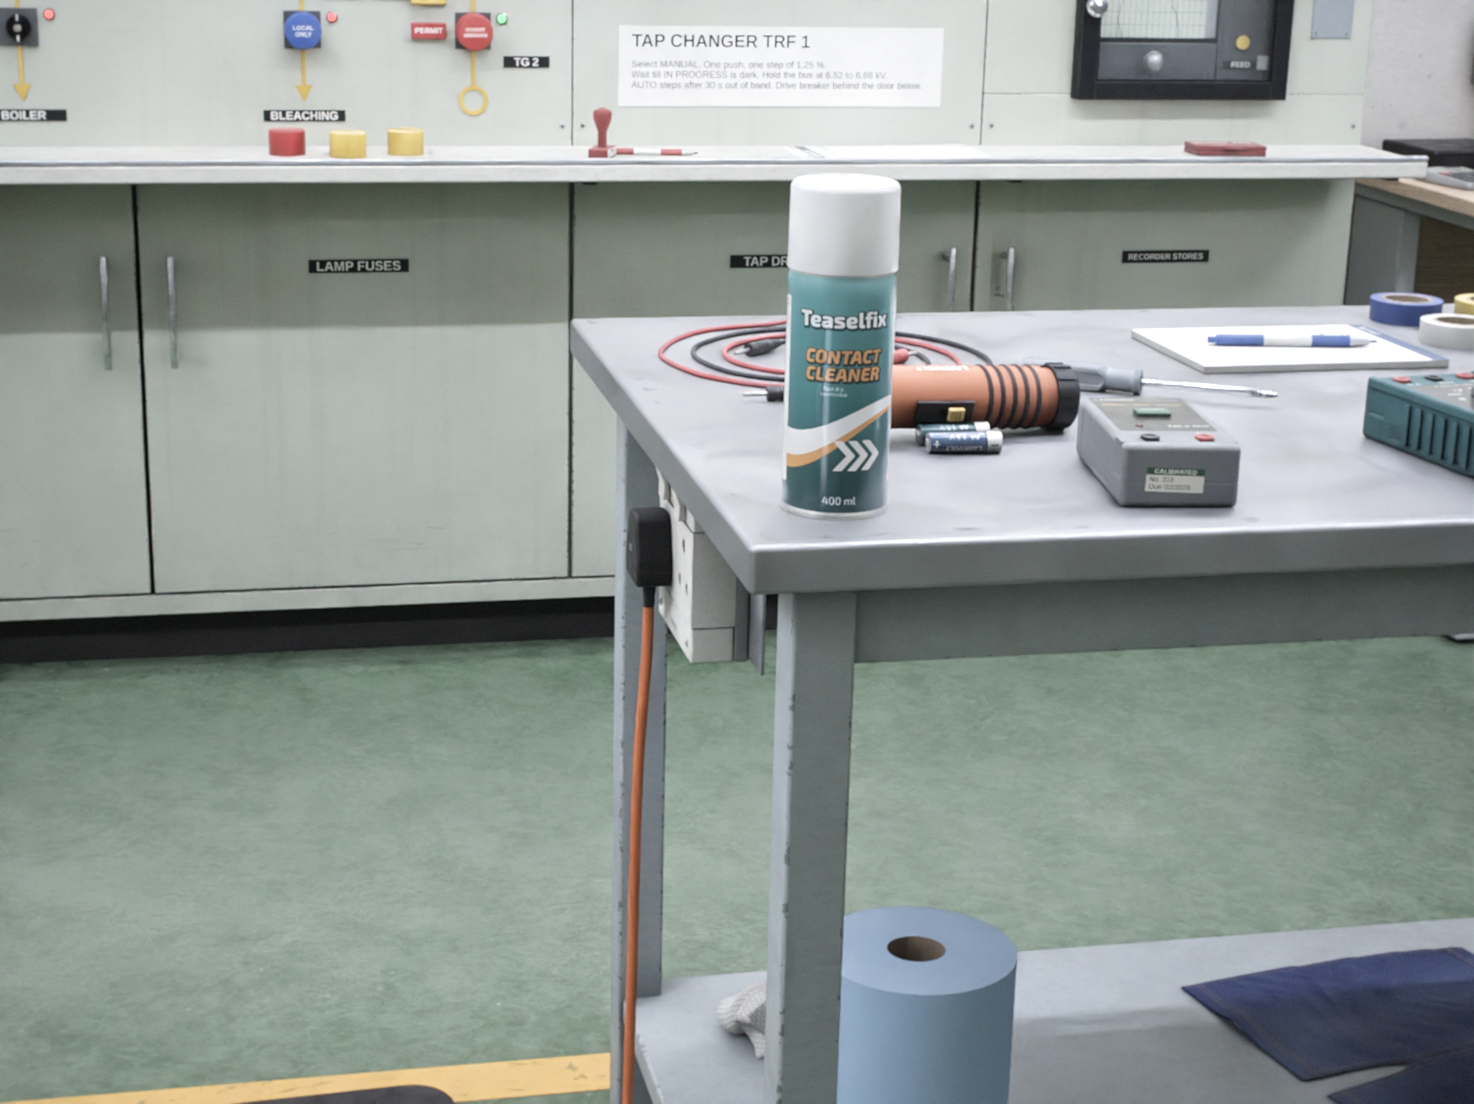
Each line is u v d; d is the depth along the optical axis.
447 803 3.200
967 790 3.289
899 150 3.667
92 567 3.654
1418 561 1.455
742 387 1.769
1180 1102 1.968
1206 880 3.016
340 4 3.498
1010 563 1.398
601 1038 2.576
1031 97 3.760
